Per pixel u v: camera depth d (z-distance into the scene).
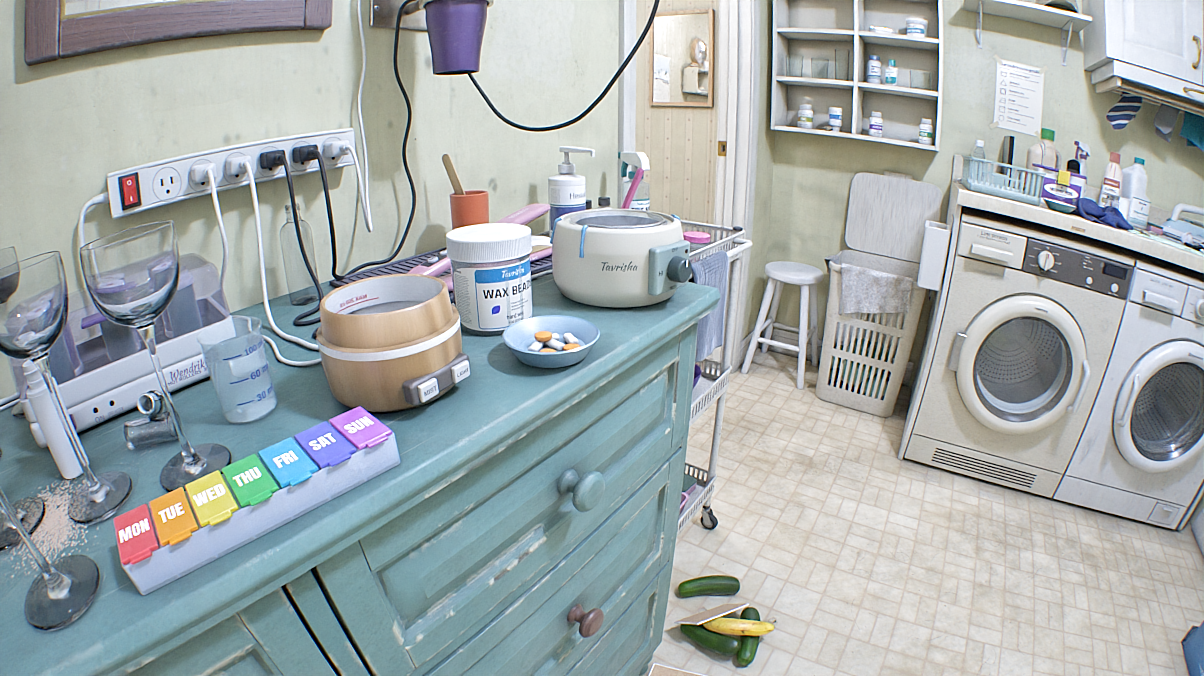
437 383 0.350
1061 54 1.216
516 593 0.439
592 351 0.450
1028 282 1.147
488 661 0.429
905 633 0.917
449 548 0.354
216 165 0.466
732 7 1.657
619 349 0.457
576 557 0.511
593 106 0.600
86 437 0.268
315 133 0.565
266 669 0.228
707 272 0.791
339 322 0.318
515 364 0.425
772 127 1.898
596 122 1.082
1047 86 1.303
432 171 0.775
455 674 0.381
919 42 1.464
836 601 1.046
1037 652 0.746
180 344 0.344
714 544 1.267
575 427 0.454
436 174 0.783
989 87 1.459
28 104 0.260
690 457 1.636
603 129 1.107
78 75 0.302
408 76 0.687
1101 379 1.045
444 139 0.777
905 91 1.542
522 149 0.925
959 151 1.624
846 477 1.494
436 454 0.306
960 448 1.402
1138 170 1.064
